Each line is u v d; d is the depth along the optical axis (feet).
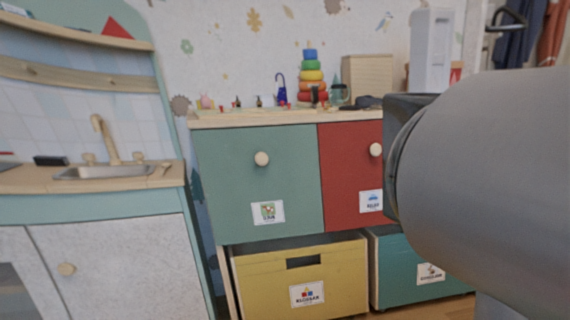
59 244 3.648
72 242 3.669
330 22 4.586
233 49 4.414
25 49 3.967
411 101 0.532
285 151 3.633
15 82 4.028
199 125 3.330
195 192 4.905
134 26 4.055
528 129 0.314
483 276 0.374
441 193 0.383
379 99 4.283
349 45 4.738
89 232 3.673
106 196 3.590
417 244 0.462
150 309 4.147
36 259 3.652
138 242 3.831
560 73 0.336
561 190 0.280
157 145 4.491
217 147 3.451
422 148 0.408
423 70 3.807
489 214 0.334
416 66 3.846
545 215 0.290
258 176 3.654
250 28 4.385
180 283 4.123
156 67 4.094
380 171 3.992
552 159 0.289
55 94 4.105
